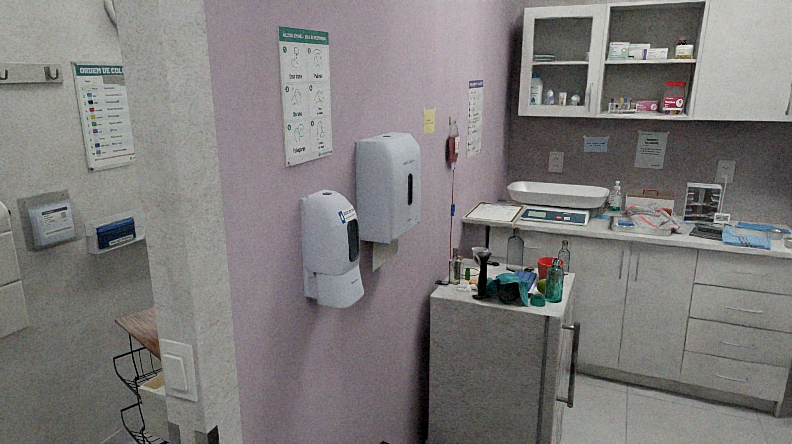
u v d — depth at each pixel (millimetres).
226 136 1046
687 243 2726
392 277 1902
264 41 1123
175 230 983
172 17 900
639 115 2926
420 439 2399
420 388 2325
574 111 3035
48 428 2250
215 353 1082
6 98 1969
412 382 2219
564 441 2616
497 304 2075
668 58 3035
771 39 2619
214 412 1099
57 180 2169
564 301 2101
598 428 2711
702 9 2797
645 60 2851
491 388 2147
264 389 1252
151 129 946
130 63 928
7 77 1902
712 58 2727
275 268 1241
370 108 1606
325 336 1495
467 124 2567
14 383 2103
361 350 1724
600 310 2999
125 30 915
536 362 2044
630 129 3202
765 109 2694
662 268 2820
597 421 2764
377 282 1786
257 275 1181
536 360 2042
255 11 1088
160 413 1343
